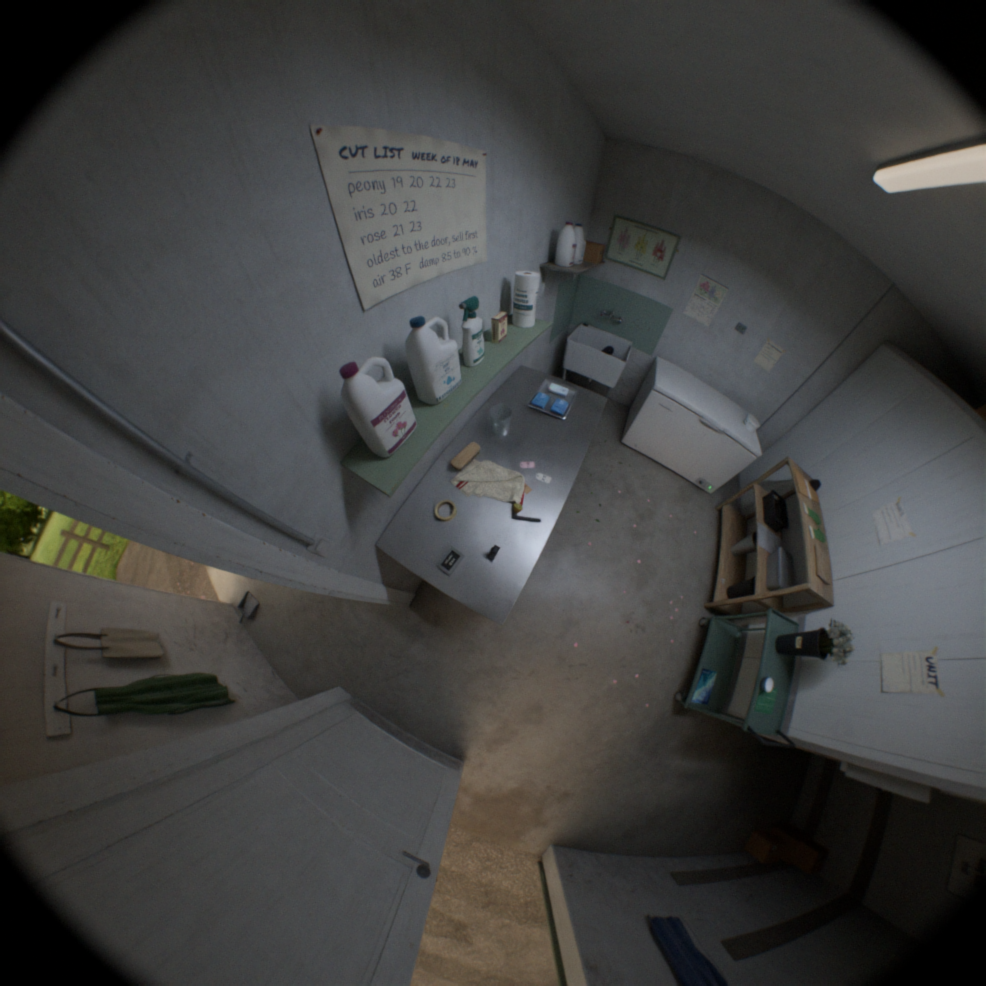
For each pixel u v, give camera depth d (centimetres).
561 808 90.9
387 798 54.9
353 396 43.9
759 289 86.7
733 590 150.5
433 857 31.5
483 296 82.6
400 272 44.7
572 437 129.0
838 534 75.6
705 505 215.6
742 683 105.4
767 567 120.6
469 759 113.8
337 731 82.5
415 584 166.9
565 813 88.1
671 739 113.6
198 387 18.8
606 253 136.6
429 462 116.5
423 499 109.7
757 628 116.8
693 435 181.5
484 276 74.5
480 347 79.7
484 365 84.9
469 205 43.1
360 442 67.1
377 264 37.6
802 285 59.4
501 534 103.7
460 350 90.2
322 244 24.0
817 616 72.3
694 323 148.4
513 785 103.3
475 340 74.9
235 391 26.2
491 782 104.3
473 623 165.2
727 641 133.5
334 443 58.9
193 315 12.4
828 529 85.6
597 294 177.6
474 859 62.7
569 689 142.8
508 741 122.7
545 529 105.3
